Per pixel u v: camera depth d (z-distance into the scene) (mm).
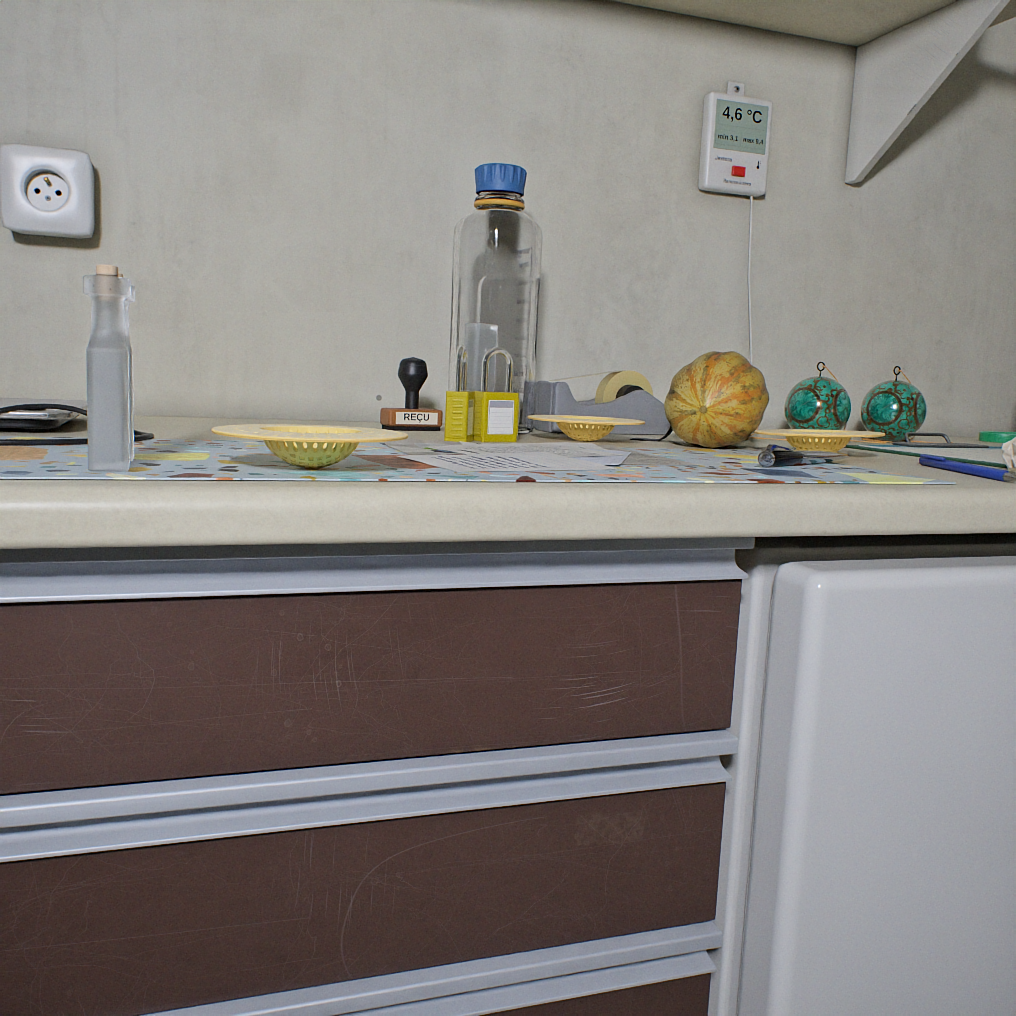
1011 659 662
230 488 483
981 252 1344
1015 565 665
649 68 1147
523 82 1100
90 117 963
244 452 649
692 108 1172
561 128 1122
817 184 1244
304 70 1022
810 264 1257
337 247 1059
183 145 994
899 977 670
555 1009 629
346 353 1079
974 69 1297
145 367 1013
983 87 1306
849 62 1233
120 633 507
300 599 536
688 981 661
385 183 1066
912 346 1329
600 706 608
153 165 988
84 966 526
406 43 1052
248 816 550
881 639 622
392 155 1064
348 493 500
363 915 575
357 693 554
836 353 1290
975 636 648
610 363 1185
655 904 643
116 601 504
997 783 674
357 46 1036
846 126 1245
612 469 646
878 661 624
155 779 524
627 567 610
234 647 528
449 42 1067
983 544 727
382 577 556
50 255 969
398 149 1066
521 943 614
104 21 955
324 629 543
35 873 511
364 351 1085
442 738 576
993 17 1032
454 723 577
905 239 1300
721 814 650
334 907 569
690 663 625
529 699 591
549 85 1111
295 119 1026
